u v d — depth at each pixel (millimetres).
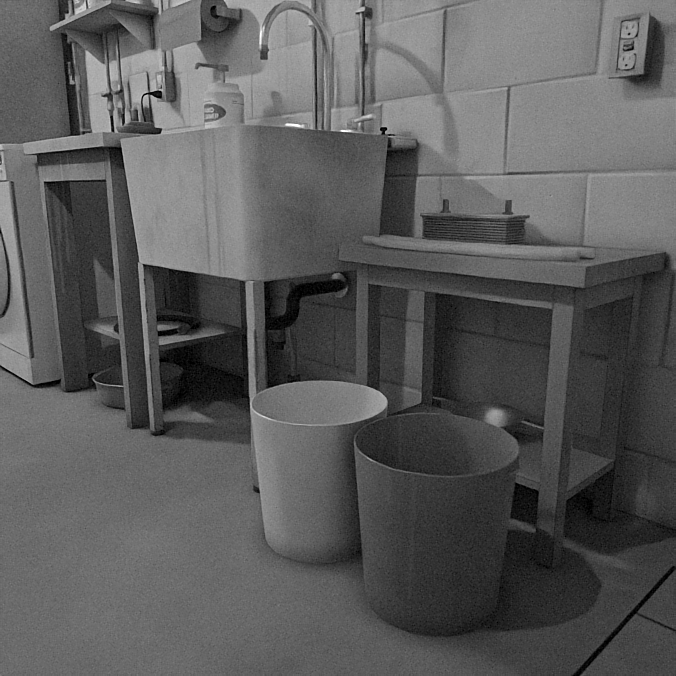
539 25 1431
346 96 1883
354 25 1817
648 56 1256
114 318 2418
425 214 1509
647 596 1180
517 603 1149
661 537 1363
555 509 1222
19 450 1827
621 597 1164
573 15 1374
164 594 1177
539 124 1469
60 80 3063
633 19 1244
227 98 2049
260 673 985
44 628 1087
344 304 2035
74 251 2286
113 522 1431
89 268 2458
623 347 1337
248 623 1098
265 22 1664
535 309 1553
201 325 2290
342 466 1217
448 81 1625
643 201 1332
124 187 1837
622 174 1356
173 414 2114
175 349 2640
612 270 1143
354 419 1445
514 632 1074
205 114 2086
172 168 1573
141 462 1745
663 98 1274
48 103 3043
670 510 1397
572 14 1375
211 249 1528
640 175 1329
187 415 2105
